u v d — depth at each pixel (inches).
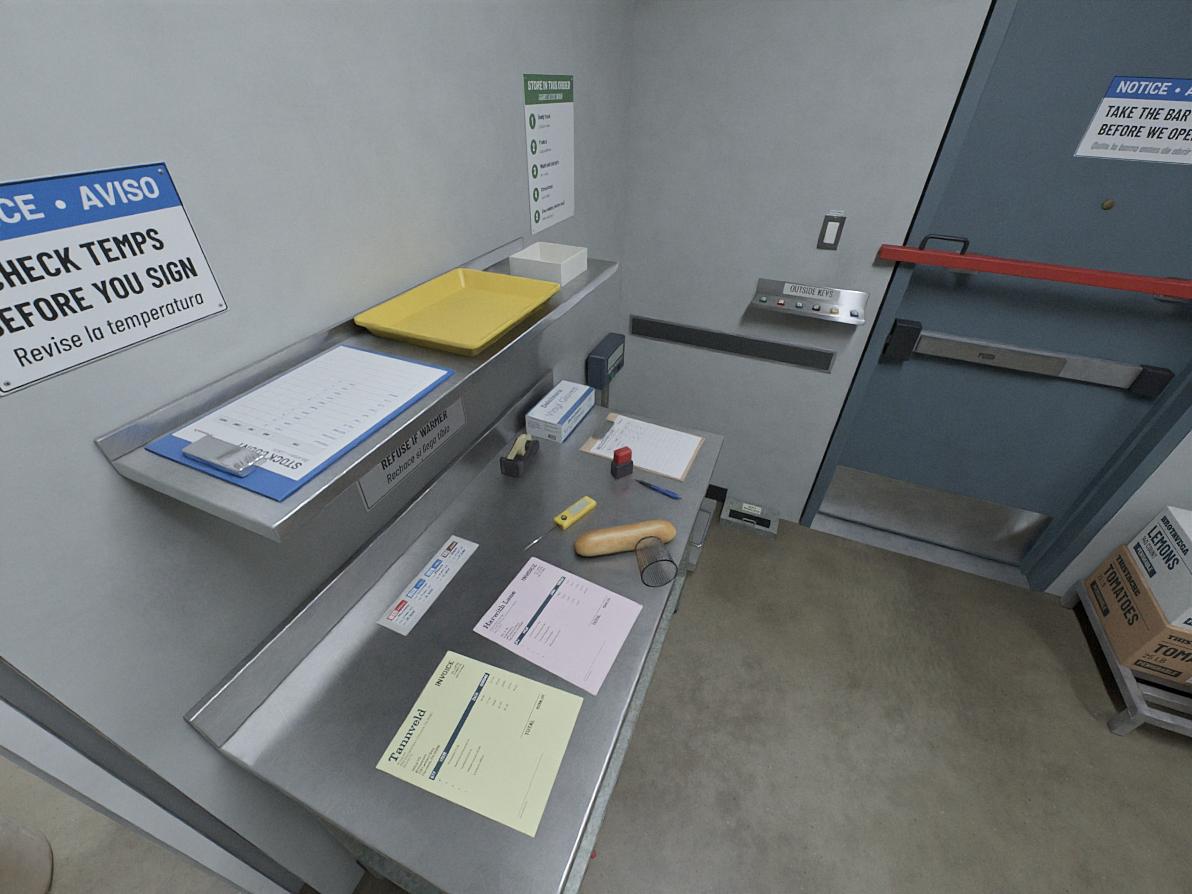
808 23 57.11
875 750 64.56
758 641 77.07
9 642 21.09
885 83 57.41
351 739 32.12
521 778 30.49
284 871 49.27
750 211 70.52
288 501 20.76
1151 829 57.61
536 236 54.30
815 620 80.23
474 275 41.41
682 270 79.02
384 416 25.66
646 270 81.32
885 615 81.16
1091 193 58.71
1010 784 61.46
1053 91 55.30
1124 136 55.01
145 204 21.72
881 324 71.62
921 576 87.73
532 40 44.84
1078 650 76.42
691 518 48.98
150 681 27.20
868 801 59.89
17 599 21.01
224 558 29.59
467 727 32.85
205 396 25.85
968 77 54.18
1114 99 53.76
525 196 50.28
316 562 36.47
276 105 25.91
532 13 43.84
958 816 58.69
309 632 36.35
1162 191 56.22
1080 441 74.04
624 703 34.35
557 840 28.04
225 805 34.02
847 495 94.92
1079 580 80.21
